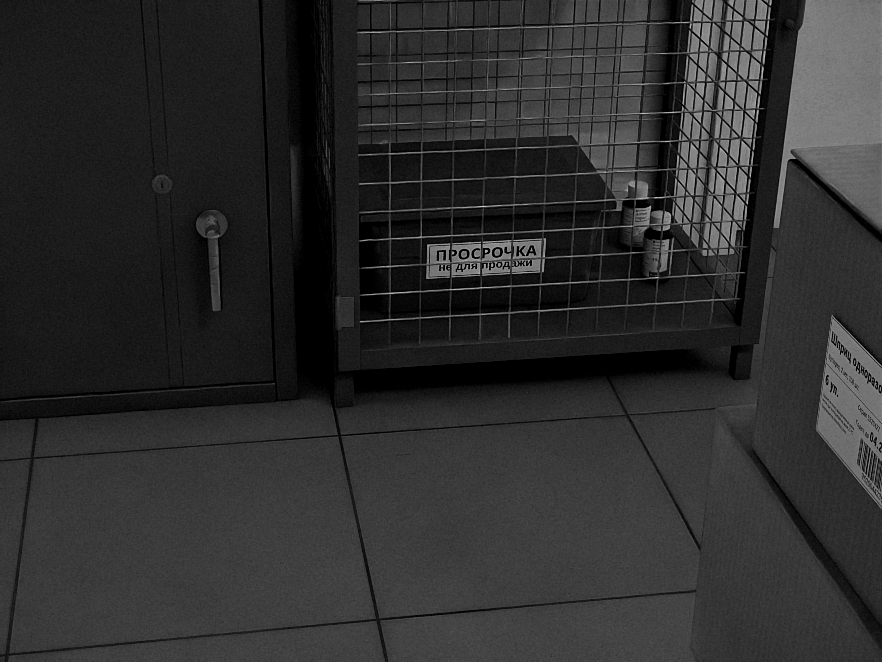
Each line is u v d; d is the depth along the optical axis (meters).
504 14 2.386
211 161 1.990
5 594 1.766
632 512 1.935
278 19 1.918
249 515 1.914
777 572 0.966
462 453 2.051
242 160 1.996
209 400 2.144
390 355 2.102
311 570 1.815
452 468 2.018
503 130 2.473
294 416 2.129
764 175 2.074
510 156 2.300
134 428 2.093
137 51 1.910
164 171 1.985
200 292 2.071
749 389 2.219
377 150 2.314
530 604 1.765
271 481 1.983
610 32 2.429
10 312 2.038
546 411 2.153
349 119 1.939
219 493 1.956
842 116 2.632
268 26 1.920
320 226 2.461
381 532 1.886
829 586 0.888
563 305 2.246
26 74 1.900
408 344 2.110
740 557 1.029
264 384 2.147
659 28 2.439
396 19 2.342
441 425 2.114
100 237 2.012
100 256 2.023
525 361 2.282
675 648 1.701
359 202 2.134
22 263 2.010
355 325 2.073
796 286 0.913
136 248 2.027
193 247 2.040
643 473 2.015
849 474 0.863
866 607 0.860
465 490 1.972
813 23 2.546
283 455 2.039
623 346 2.158
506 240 2.179
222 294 2.077
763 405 0.976
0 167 1.947
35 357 2.073
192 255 2.044
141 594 1.769
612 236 2.470
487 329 2.174
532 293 2.233
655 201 2.562
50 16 1.873
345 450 2.052
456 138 2.466
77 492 1.953
